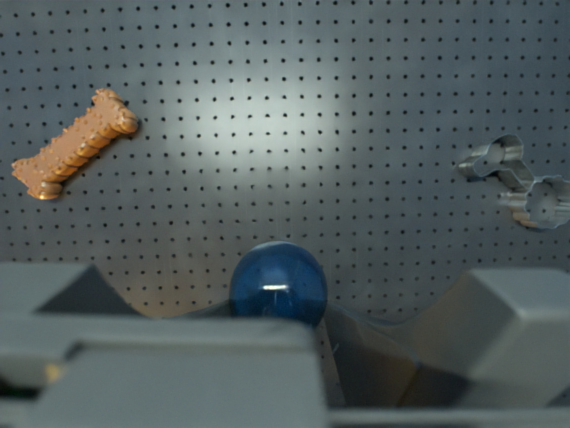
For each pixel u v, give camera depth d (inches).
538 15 11.66
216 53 11.67
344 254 12.83
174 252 12.70
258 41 11.64
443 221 12.71
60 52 11.56
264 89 11.88
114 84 11.76
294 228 12.65
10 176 12.16
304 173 12.35
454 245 12.86
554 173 12.52
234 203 12.47
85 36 11.50
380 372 2.65
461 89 12.00
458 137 12.26
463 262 13.08
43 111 11.84
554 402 14.01
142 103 11.88
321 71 11.83
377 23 11.62
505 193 12.60
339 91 11.94
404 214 12.67
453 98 12.04
